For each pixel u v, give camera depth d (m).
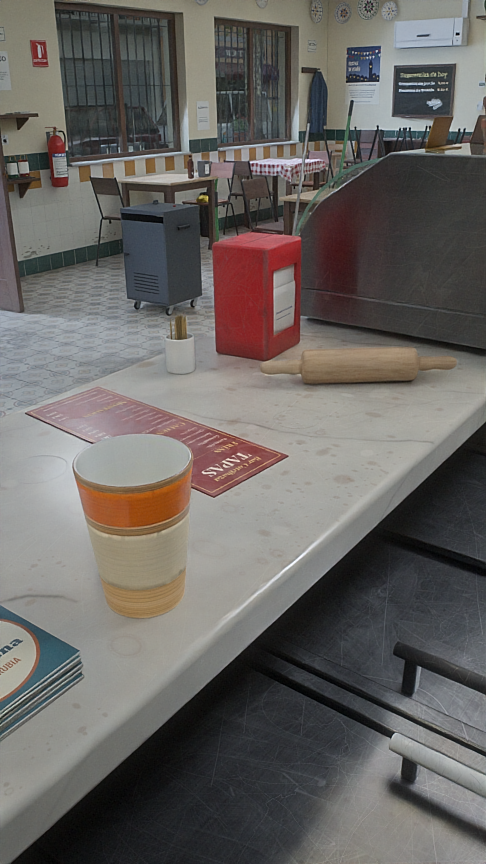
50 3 6.103
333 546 0.594
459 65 8.631
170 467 0.507
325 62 9.585
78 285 6.204
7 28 5.844
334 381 0.879
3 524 0.607
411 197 0.949
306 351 0.875
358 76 9.424
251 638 0.518
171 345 0.915
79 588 0.525
